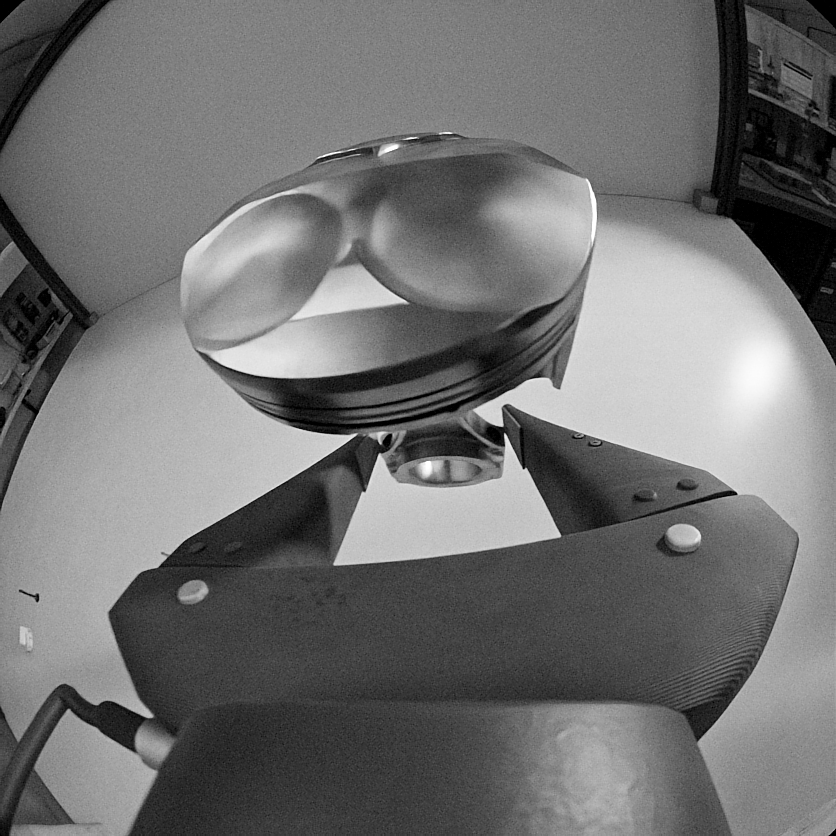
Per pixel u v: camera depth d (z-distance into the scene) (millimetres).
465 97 412
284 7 253
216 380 470
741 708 137
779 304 310
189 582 50
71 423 581
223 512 349
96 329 846
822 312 695
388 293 51
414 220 55
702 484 60
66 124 314
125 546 359
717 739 131
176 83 341
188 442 420
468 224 53
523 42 305
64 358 1381
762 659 151
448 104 427
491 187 55
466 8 264
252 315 57
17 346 1035
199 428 427
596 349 345
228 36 282
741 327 311
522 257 50
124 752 202
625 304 368
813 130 405
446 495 305
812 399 237
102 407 555
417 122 463
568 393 327
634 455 83
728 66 184
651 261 398
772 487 219
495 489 297
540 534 268
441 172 58
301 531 84
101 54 206
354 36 319
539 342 53
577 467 85
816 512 187
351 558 295
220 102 402
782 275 786
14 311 979
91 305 856
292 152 516
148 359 579
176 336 586
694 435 270
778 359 275
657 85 297
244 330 57
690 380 298
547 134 446
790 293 313
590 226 51
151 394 509
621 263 407
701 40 178
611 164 462
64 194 481
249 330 57
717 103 270
